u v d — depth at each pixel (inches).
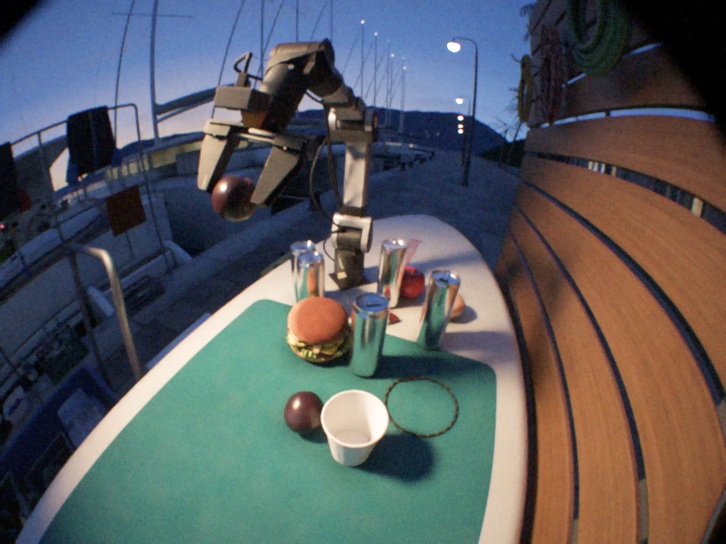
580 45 4.77
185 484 12.20
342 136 18.50
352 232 24.64
